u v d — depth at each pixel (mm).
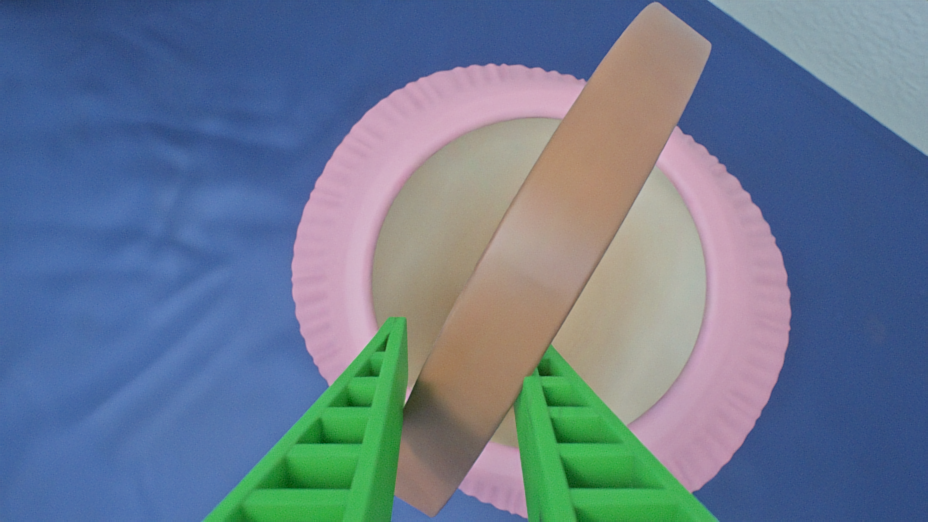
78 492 407
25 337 431
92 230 445
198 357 422
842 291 409
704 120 439
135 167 453
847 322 405
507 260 120
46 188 454
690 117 440
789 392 397
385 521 108
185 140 456
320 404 114
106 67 472
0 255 444
